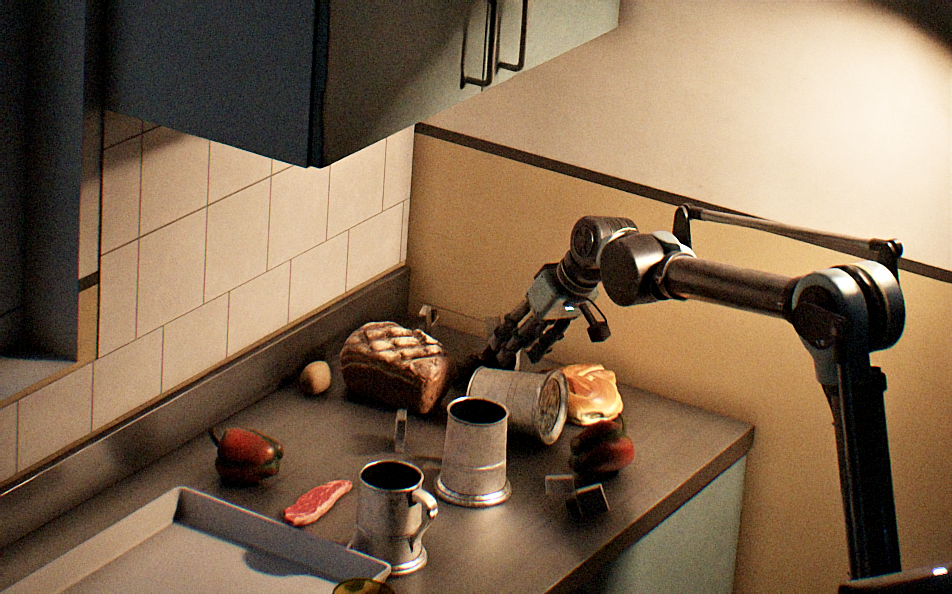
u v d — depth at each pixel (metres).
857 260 3.849
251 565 3.495
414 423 3.920
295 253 3.985
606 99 4.011
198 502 3.593
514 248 4.159
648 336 4.066
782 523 4.016
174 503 3.597
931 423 3.846
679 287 3.696
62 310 3.576
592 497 3.673
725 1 3.868
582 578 3.580
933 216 3.772
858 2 3.758
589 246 3.850
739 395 4.005
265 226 3.900
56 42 3.473
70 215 3.529
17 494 3.501
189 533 3.563
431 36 3.497
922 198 3.774
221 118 3.397
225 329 3.868
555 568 3.549
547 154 4.089
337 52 3.310
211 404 3.851
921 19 3.713
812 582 4.012
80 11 3.440
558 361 4.164
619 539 3.656
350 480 3.722
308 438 3.853
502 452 3.703
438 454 3.833
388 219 4.198
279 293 3.971
